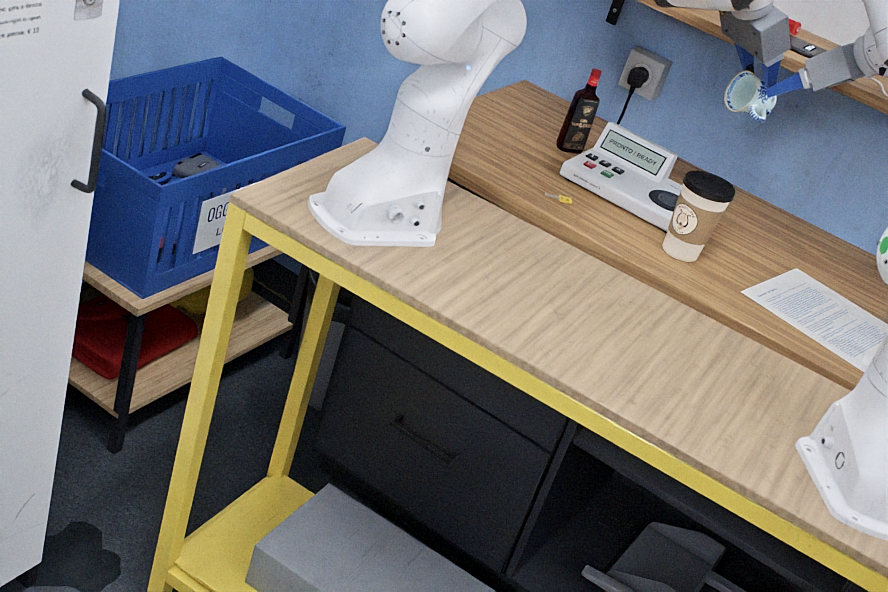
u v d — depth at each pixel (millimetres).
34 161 1673
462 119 1794
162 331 2762
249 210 1811
